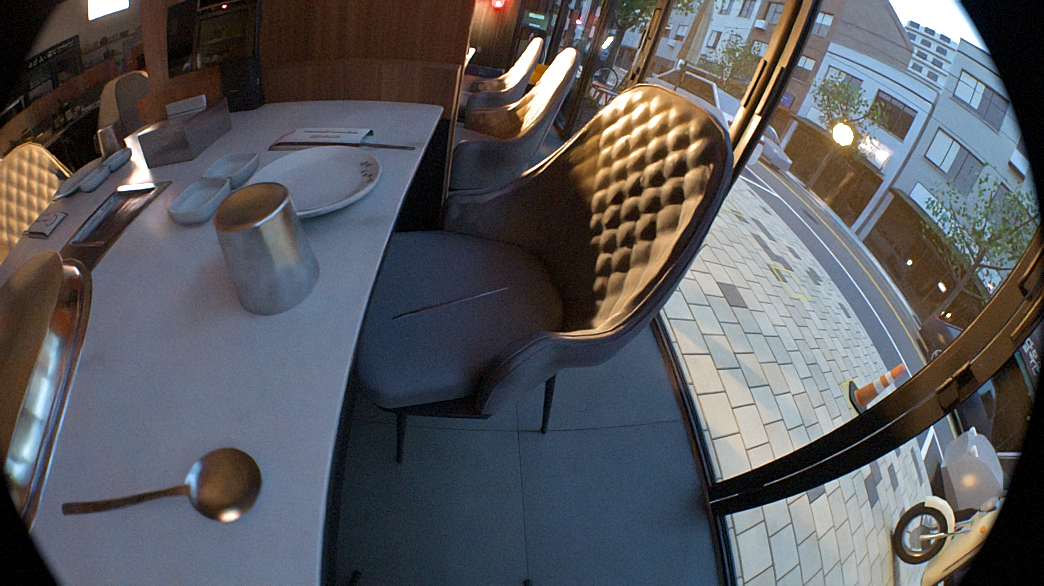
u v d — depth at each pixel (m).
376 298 0.537
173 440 0.104
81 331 0.098
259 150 0.330
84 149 0.881
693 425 0.959
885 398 0.327
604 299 0.549
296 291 0.187
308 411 0.149
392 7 0.439
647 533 0.706
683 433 0.962
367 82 0.495
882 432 0.306
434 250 0.649
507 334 0.546
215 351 0.150
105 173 0.213
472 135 1.146
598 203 0.561
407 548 0.592
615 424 0.951
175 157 0.275
